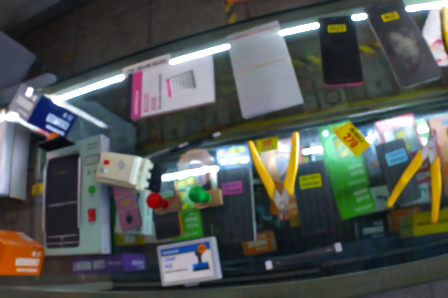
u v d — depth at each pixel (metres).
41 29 2.364
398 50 0.489
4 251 0.515
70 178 0.598
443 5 0.479
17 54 1.686
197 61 0.602
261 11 1.741
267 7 1.736
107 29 2.085
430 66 0.466
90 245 0.546
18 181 0.648
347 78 0.505
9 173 0.627
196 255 0.498
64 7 2.263
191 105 0.581
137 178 0.515
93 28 2.137
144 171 0.517
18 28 2.366
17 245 0.545
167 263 0.509
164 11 1.963
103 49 2.041
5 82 1.698
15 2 2.106
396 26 0.500
